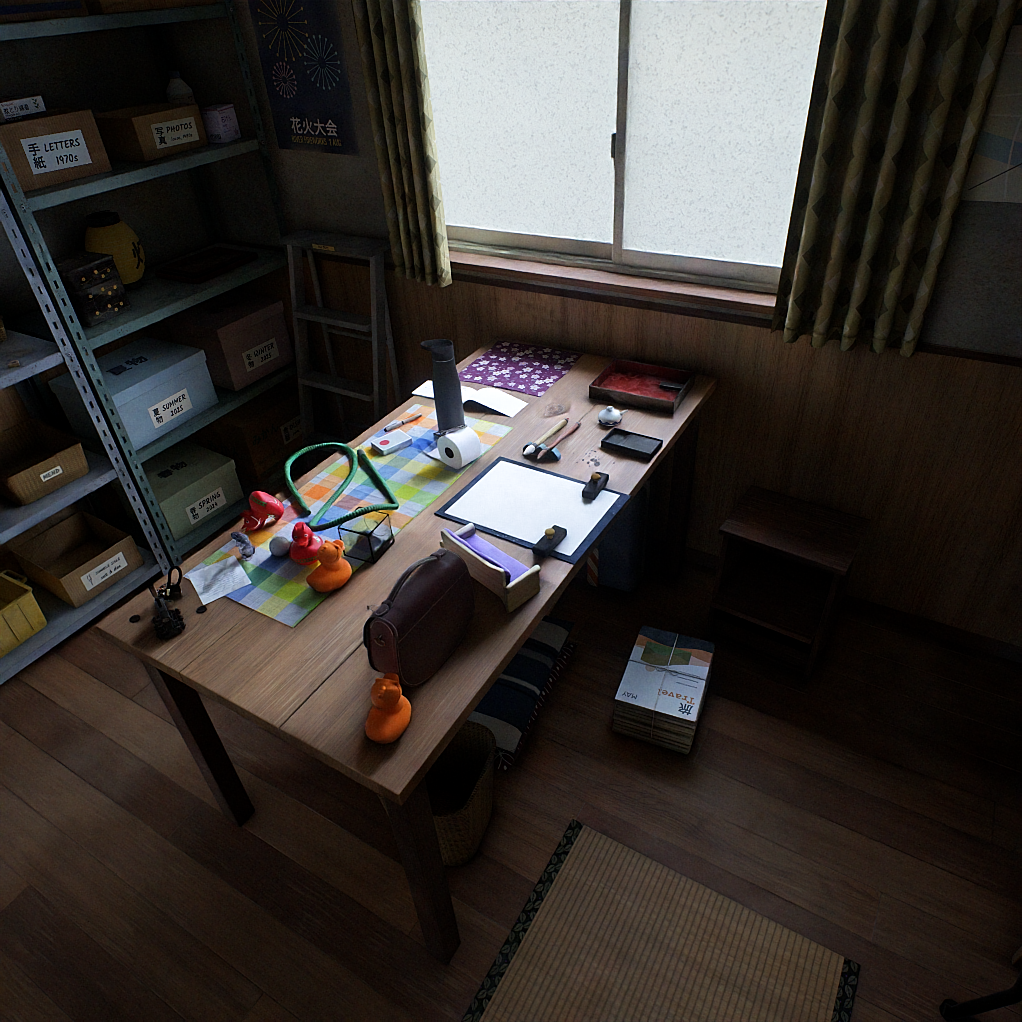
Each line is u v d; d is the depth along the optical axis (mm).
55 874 1764
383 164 2220
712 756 1915
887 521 2072
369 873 1720
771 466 2168
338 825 1822
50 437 2355
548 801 1840
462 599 1281
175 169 2211
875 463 1997
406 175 2183
